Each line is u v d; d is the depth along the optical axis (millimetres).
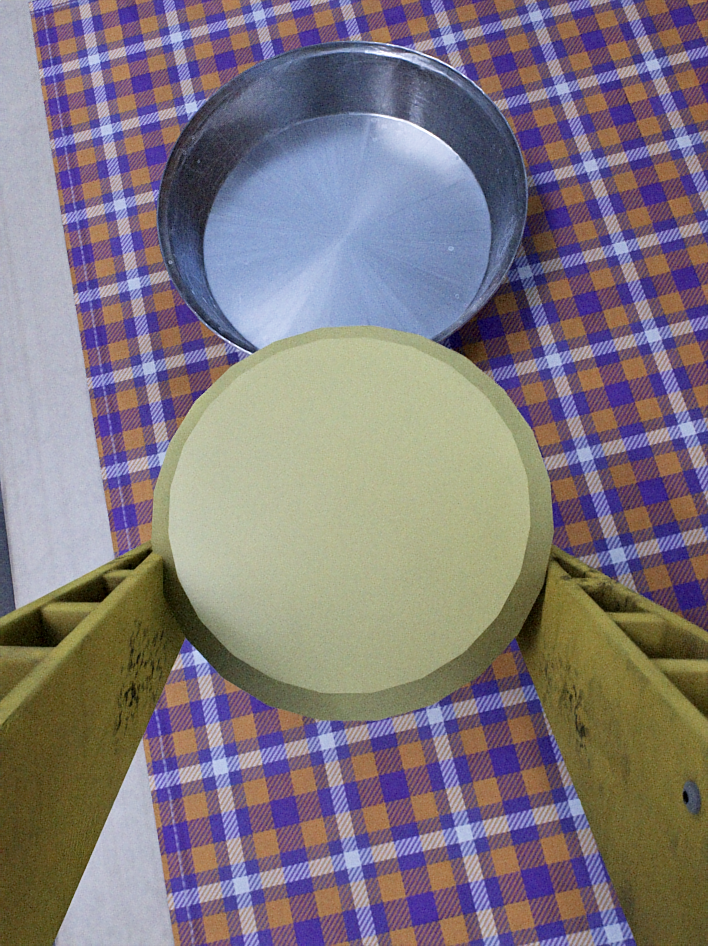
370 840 287
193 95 374
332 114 349
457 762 291
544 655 113
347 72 332
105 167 369
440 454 113
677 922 66
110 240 359
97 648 86
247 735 300
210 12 385
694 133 345
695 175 340
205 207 340
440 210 333
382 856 285
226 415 118
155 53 382
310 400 117
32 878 70
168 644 120
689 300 326
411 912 280
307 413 117
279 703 110
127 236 359
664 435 314
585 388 321
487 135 317
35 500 332
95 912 290
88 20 391
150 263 354
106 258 357
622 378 321
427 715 296
